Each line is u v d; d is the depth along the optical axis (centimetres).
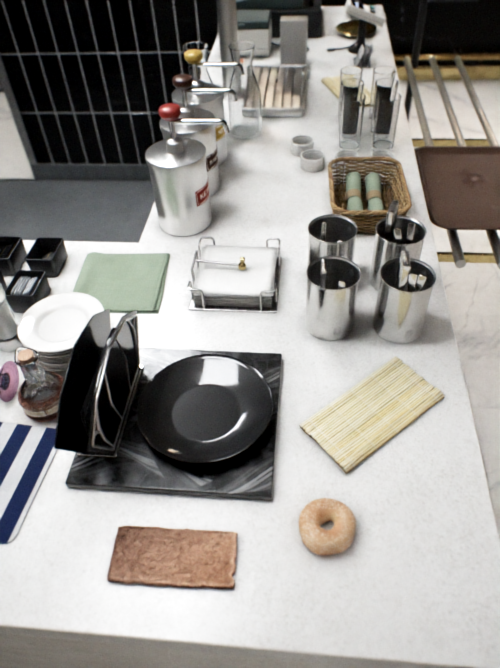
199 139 137.3
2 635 88.0
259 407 96.6
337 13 249.0
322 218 118.1
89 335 94.2
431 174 164.7
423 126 187.5
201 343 112.3
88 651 90.0
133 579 79.7
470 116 370.4
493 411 207.0
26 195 325.5
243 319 116.6
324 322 107.9
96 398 84.1
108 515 87.5
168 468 91.1
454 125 187.0
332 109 182.8
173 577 79.6
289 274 126.0
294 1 222.2
